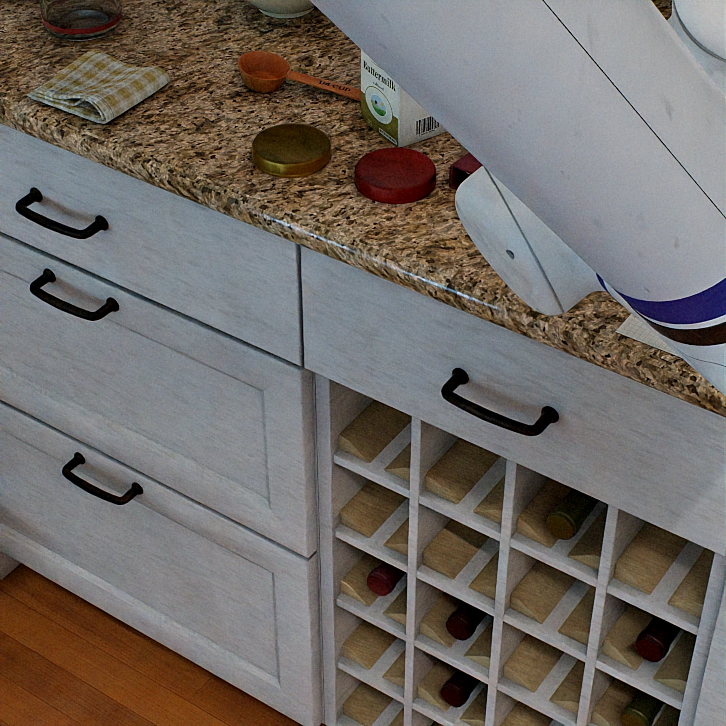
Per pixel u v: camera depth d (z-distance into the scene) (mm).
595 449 1375
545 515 1559
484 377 1408
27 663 2170
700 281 702
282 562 1776
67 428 1896
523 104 584
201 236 1537
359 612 1787
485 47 555
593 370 1324
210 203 1478
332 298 1472
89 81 1600
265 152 1484
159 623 2032
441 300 1367
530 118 591
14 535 2146
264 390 1616
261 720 2093
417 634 1754
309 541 1730
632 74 599
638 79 603
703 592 1472
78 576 2094
